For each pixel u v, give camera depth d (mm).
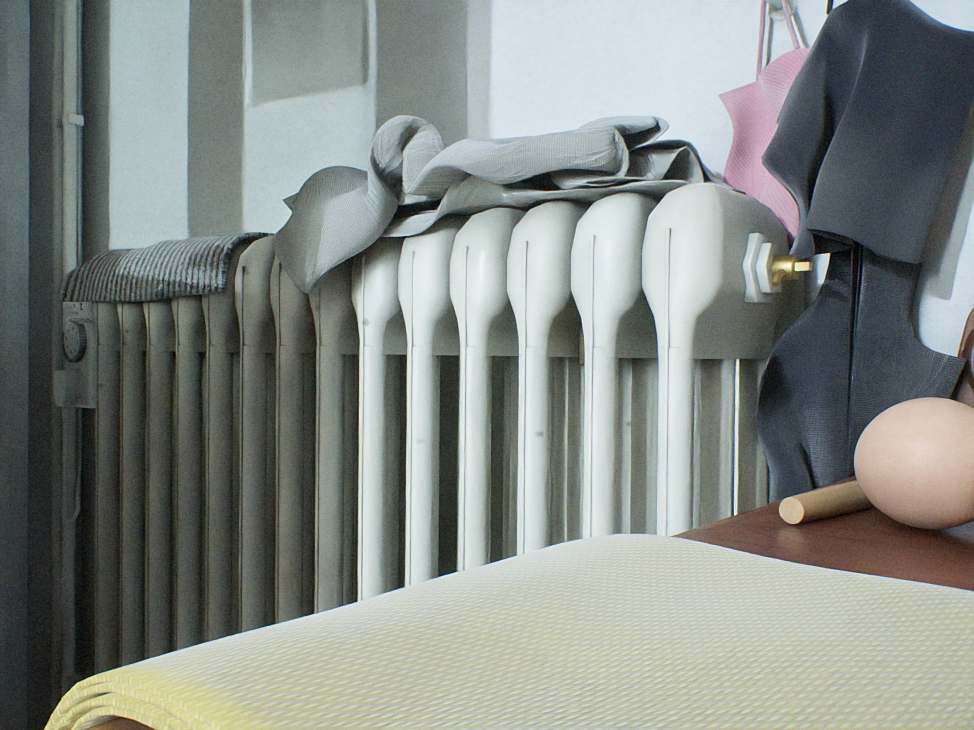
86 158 1326
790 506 295
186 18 1153
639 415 590
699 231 505
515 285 583
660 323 516
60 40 1266
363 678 133
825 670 146
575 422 623
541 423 579
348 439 791
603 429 545
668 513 513
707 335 528
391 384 760
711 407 557
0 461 1232
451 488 856
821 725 125
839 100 567
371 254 674
